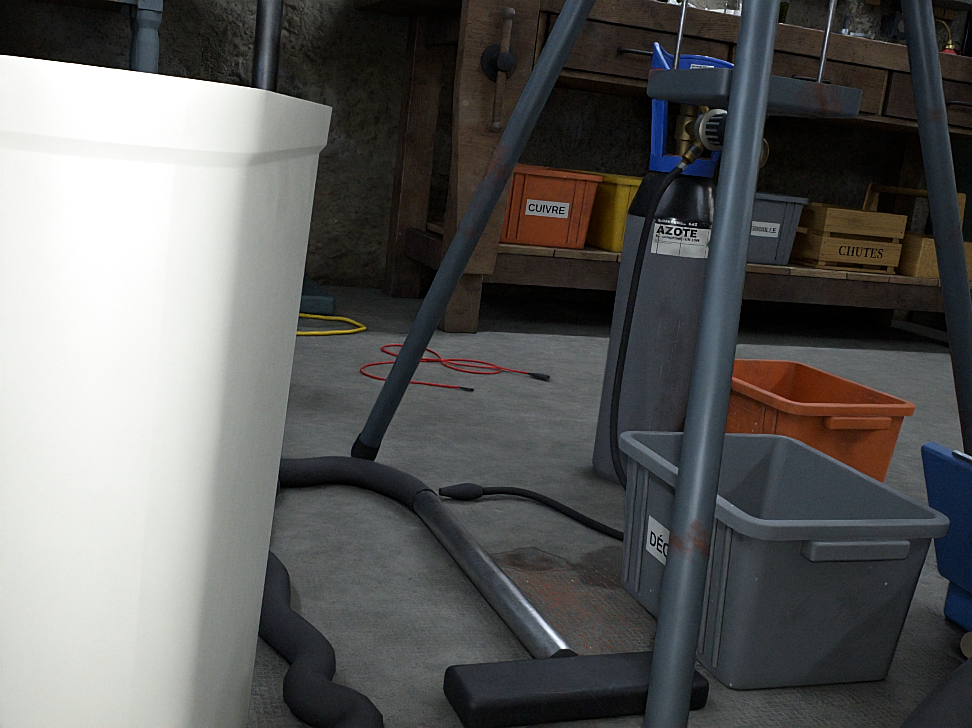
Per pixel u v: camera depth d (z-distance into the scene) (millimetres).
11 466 374
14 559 383
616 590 1239
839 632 1049
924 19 1192
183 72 2978
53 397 369
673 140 3556
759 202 3032
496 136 2593
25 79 336
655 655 796
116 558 397
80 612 395
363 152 3202
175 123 358
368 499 1443
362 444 1535
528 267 2790
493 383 2216
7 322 360
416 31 3029
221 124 373
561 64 1283
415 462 1627
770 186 3718
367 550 1269
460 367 2332
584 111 3418
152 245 369
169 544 413
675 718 776
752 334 3291
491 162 1345
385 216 3277
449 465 1633
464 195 2600
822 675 1059
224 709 581
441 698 957
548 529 1410
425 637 1068
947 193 1260
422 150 3113
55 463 376
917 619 1258
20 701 398
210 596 470
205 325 399
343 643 1036
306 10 3044
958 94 3121
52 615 392
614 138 3473
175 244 376
